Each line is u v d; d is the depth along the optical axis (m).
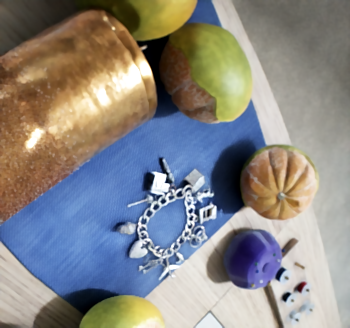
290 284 0.430
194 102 0.210
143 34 0.176
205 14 0.238
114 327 0.258
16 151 0.152
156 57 0.239
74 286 0.293
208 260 0.355
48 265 0.273
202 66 0.191
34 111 0.149
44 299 0.287
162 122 0.264
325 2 1.165
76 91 0.152
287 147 0.281
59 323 0.304
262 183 0.286
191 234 0.327
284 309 0.451
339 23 1.245
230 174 0.318
